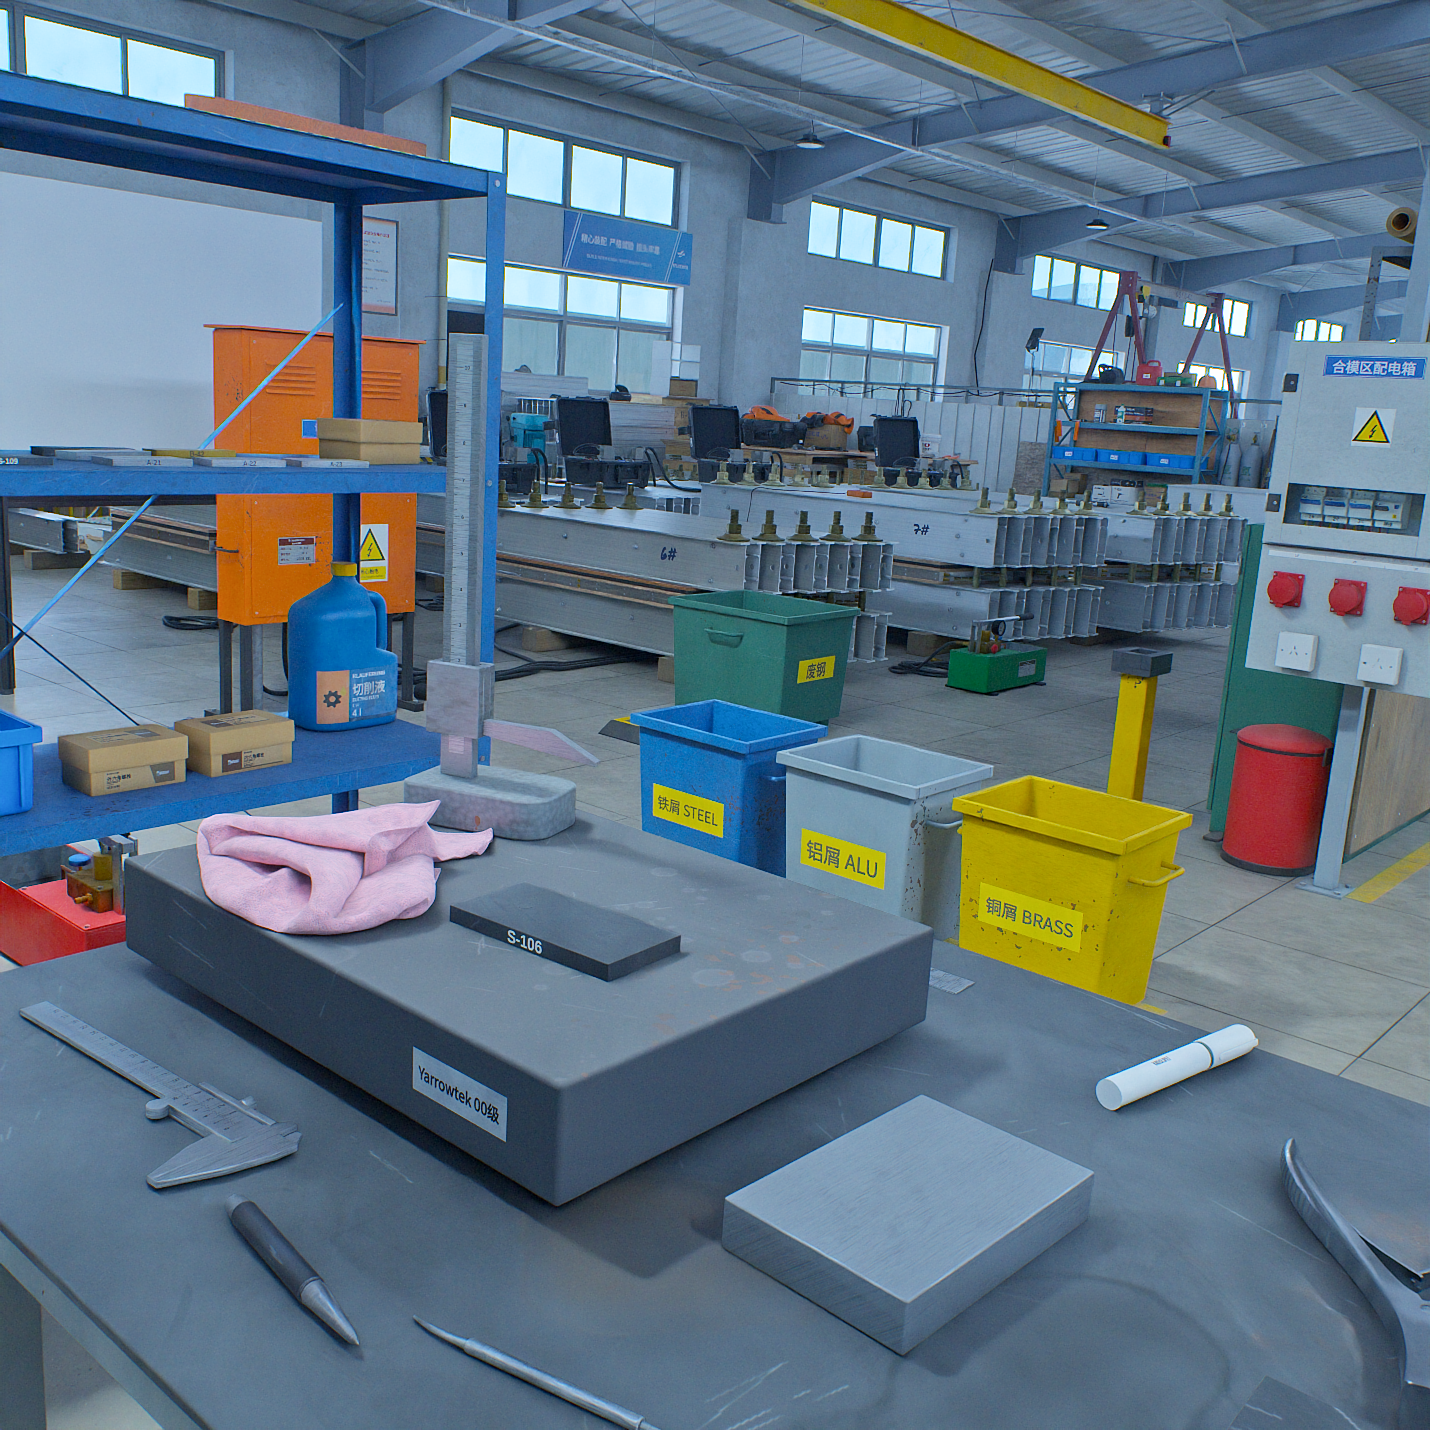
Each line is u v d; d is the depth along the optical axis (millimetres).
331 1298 568
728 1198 629
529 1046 658
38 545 8272
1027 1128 759
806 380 18131
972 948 2825
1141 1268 639
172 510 7263
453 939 779
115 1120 710
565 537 6413
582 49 11414
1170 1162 733
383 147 2249
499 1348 559
